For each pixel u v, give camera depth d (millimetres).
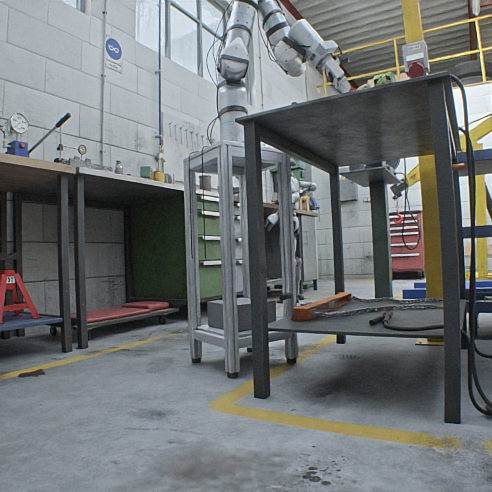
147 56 3534
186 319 2952
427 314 1322
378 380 1327
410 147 1631
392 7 6530
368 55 8370
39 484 736
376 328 1145
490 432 862
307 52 1558
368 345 1850
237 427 1016
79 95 2886
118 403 1212
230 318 1456
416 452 812
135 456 864
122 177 2252
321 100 1112
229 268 1466
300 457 836
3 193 2304
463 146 2925
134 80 3385
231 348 1451
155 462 836
